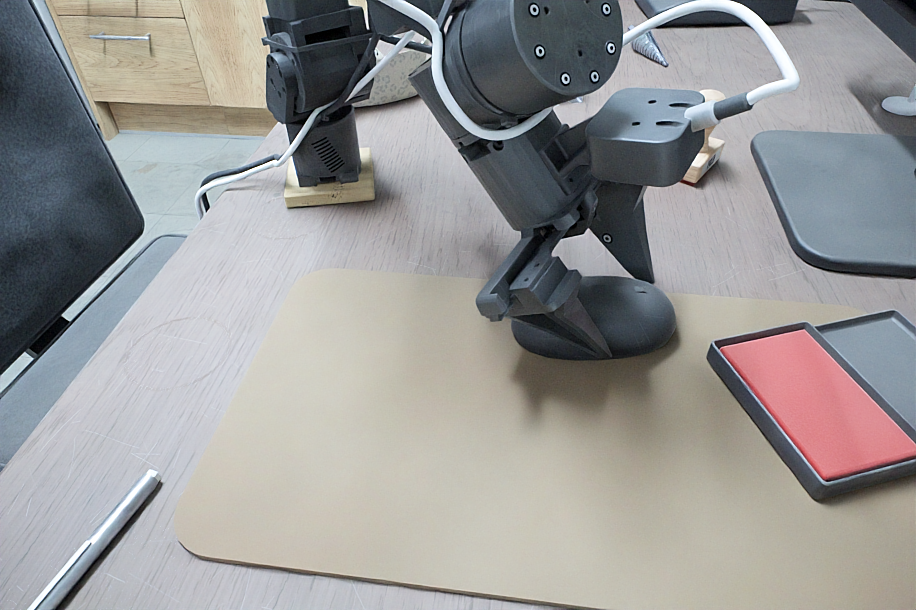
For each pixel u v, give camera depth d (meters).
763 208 0.549
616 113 0.306
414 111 0.709
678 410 0.379
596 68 0.277
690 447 0.359
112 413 0.392
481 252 0.509
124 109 2.275
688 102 0.296
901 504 0.330
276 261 0.505
